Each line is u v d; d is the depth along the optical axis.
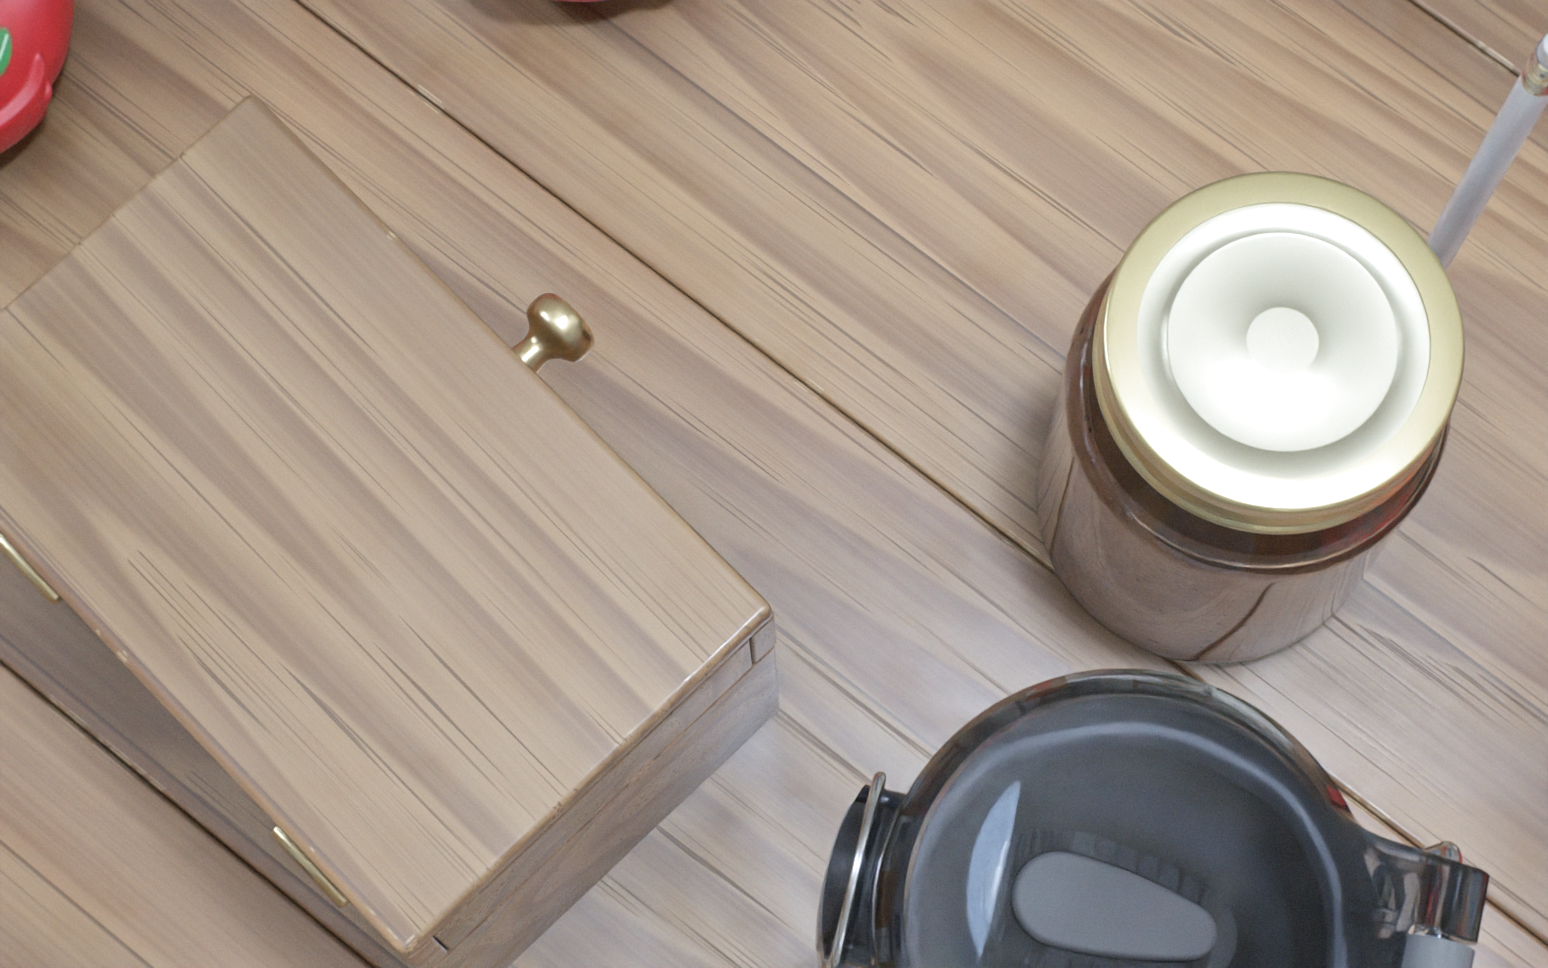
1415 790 0.710
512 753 0.606
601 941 0.703
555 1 0.760
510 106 0.754
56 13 0.727
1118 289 0.604
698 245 0.744
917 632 0.720
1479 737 0.712
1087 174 0.748
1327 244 0.608
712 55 0.756
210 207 0.634
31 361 0.627
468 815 0.603
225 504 0.619
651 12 0.759
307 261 0.631
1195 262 0.607
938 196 0.747
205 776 0.714
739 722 0.686
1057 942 0.447
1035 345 0.737
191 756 0.715
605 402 0.735
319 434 0.622
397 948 0.597
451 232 0.746
